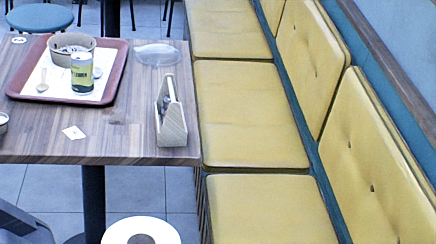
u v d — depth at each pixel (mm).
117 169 2601
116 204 2412
